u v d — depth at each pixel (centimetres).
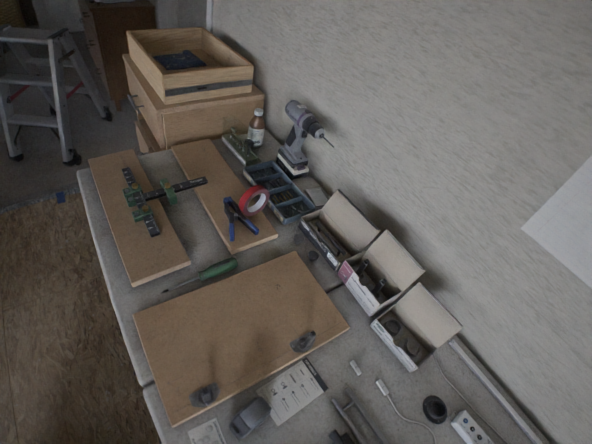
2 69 161.5
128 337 63.9
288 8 95.1
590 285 50.8
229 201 90.6
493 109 56.4
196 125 112.5
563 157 48.9
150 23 211.9
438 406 65.3
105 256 75.6
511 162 56.9
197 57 128.1
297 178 110.0
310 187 108.0
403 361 70.4
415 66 67.1
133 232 77.6
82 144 212.5
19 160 188.4
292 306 74.3
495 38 51.4
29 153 197.1
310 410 61.0
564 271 54.2
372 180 91.1
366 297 76.8
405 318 76.8
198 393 57.5
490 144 59.2
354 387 65.7
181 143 114.5
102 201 82.4
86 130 224.1
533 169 53.8
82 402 111.9
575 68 43.1
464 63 57.8
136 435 108.7
